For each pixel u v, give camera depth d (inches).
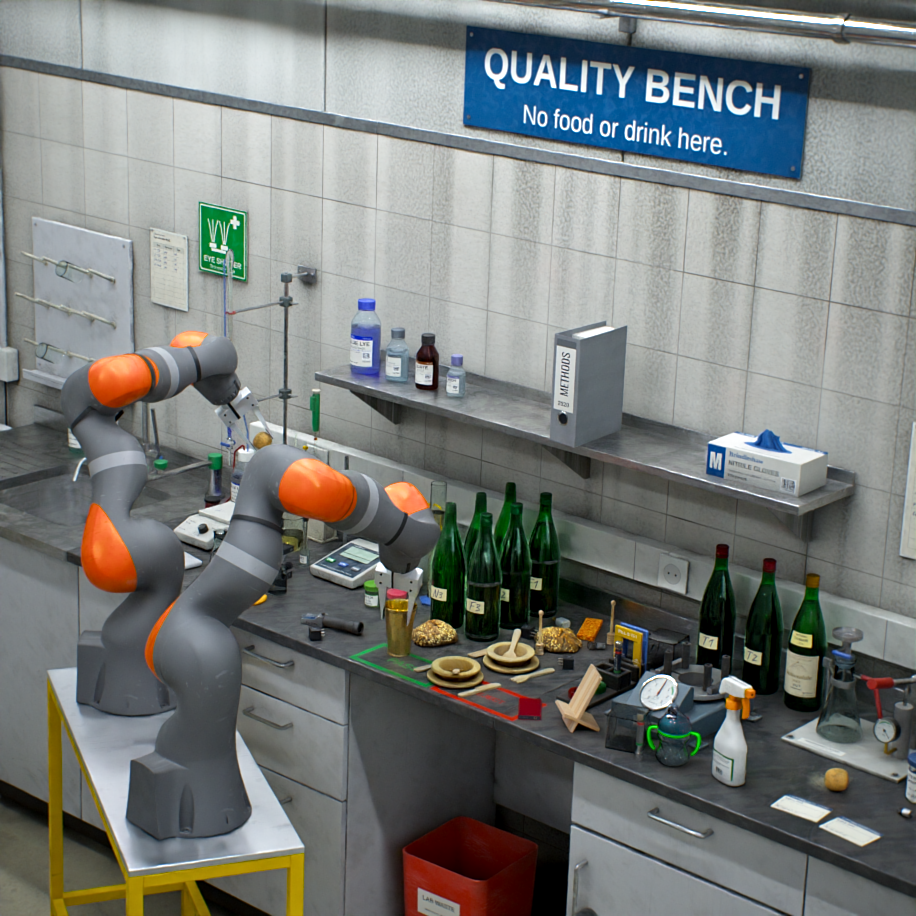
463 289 217.05
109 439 200.79
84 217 254.73
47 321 262.18
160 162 243.75
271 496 177.69
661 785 176.68
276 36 227.36
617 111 199.41
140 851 175.26
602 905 186.03
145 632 199.71
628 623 210.37
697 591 202.41
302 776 209.14
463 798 220.98
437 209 217.18
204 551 225.80
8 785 248.38
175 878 173.83
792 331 191.86
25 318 266.37
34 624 233.61
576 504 212.88
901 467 187.32
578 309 207.63
